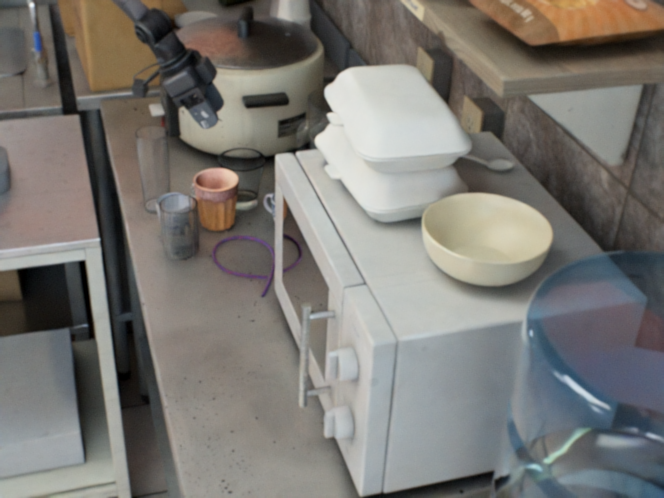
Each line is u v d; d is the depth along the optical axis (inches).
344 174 50.01
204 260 64.35
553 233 49.02
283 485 47.94
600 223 51.59
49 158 77.77
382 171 47.05
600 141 46.89
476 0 41.41
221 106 66.23
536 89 37.70
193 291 61.36
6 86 88.21
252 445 50.17
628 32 41.25
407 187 47.79
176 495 80.40
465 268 42.90
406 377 42.79
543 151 56.71
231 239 66.52
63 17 98.99
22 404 84.31
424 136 46.23
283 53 73.07
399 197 47.74
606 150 47.33
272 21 77.69
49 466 82.99
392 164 46.59
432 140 46.37
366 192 48.06
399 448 45.40
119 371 105.39
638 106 46.77
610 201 50.34
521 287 44.89
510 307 43.54
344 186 52.25
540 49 39.73
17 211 70.78
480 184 53.03
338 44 92.01
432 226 46.59
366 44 86.11
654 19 39.32
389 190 47.50
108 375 75.30
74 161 77.52
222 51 72.58
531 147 58.11
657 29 40.65
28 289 105.44
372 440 44.57
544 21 38.28
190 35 75.24
